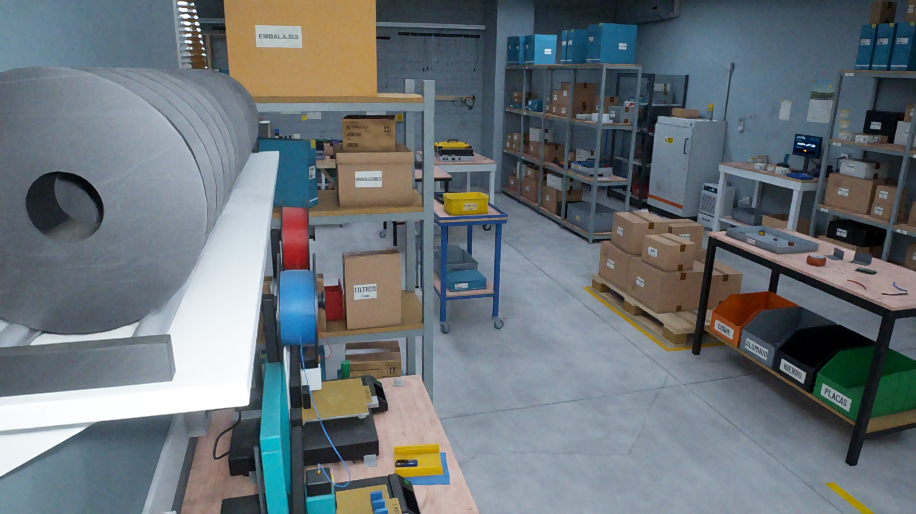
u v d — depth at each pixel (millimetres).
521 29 8693
